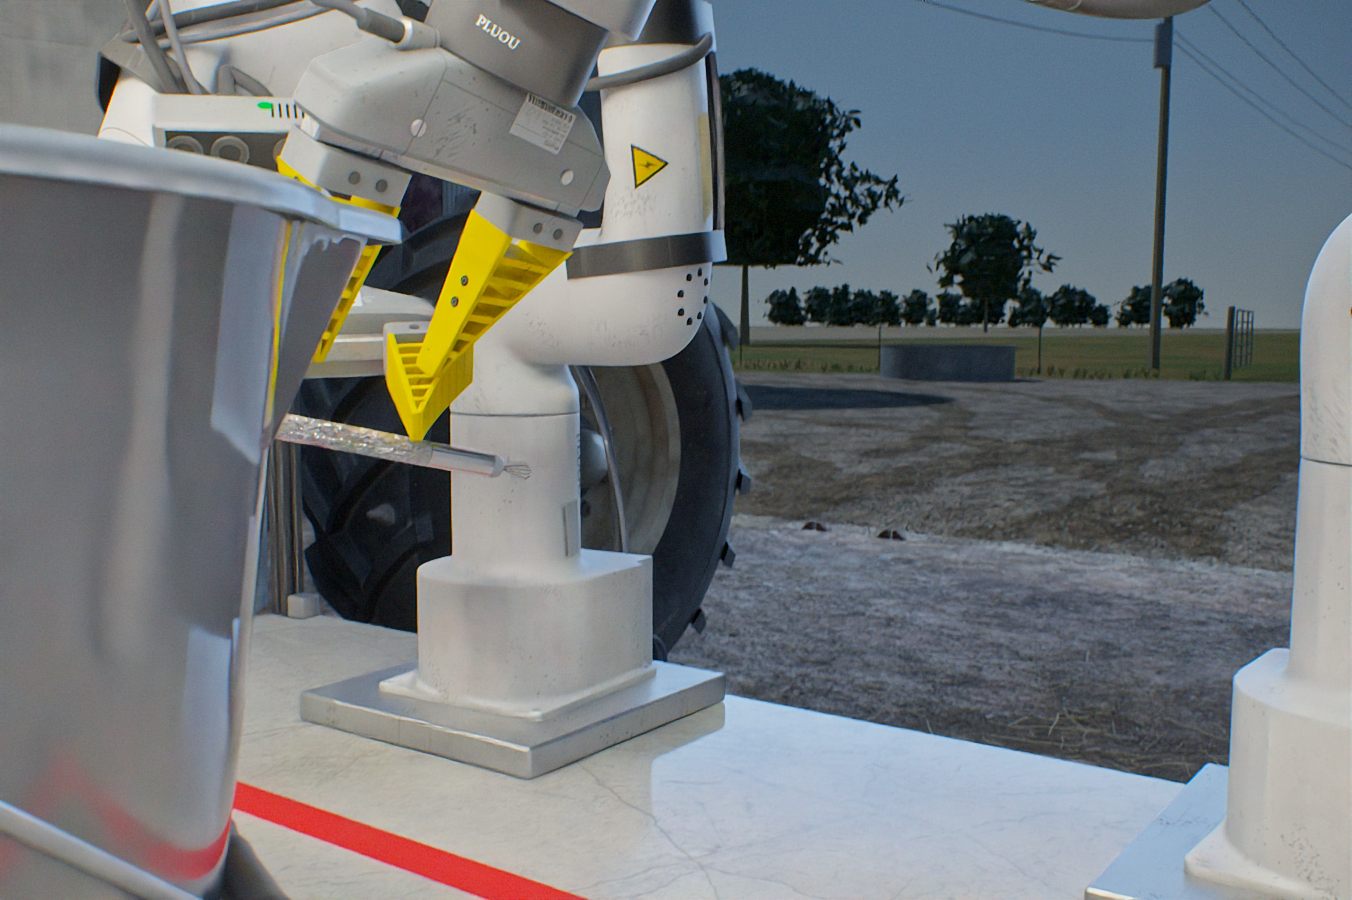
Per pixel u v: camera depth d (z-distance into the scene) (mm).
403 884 587
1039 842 638
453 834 644
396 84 421
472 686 790
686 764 748
